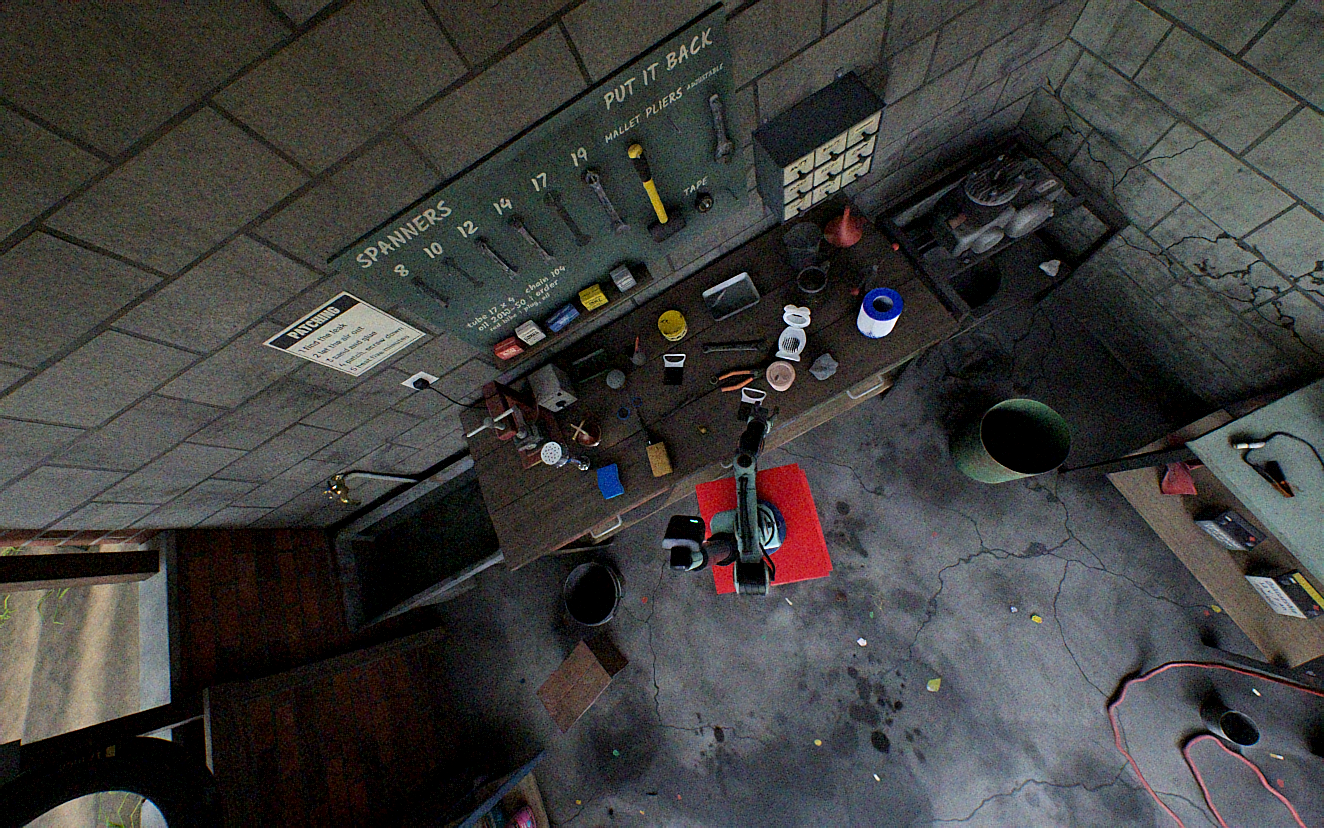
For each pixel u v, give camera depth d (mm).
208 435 1328
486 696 2302
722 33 959
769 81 1135
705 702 2038
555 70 897
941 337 1395
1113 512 1840
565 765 2119
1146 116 1413
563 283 1409
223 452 1418
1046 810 1656
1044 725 1720
